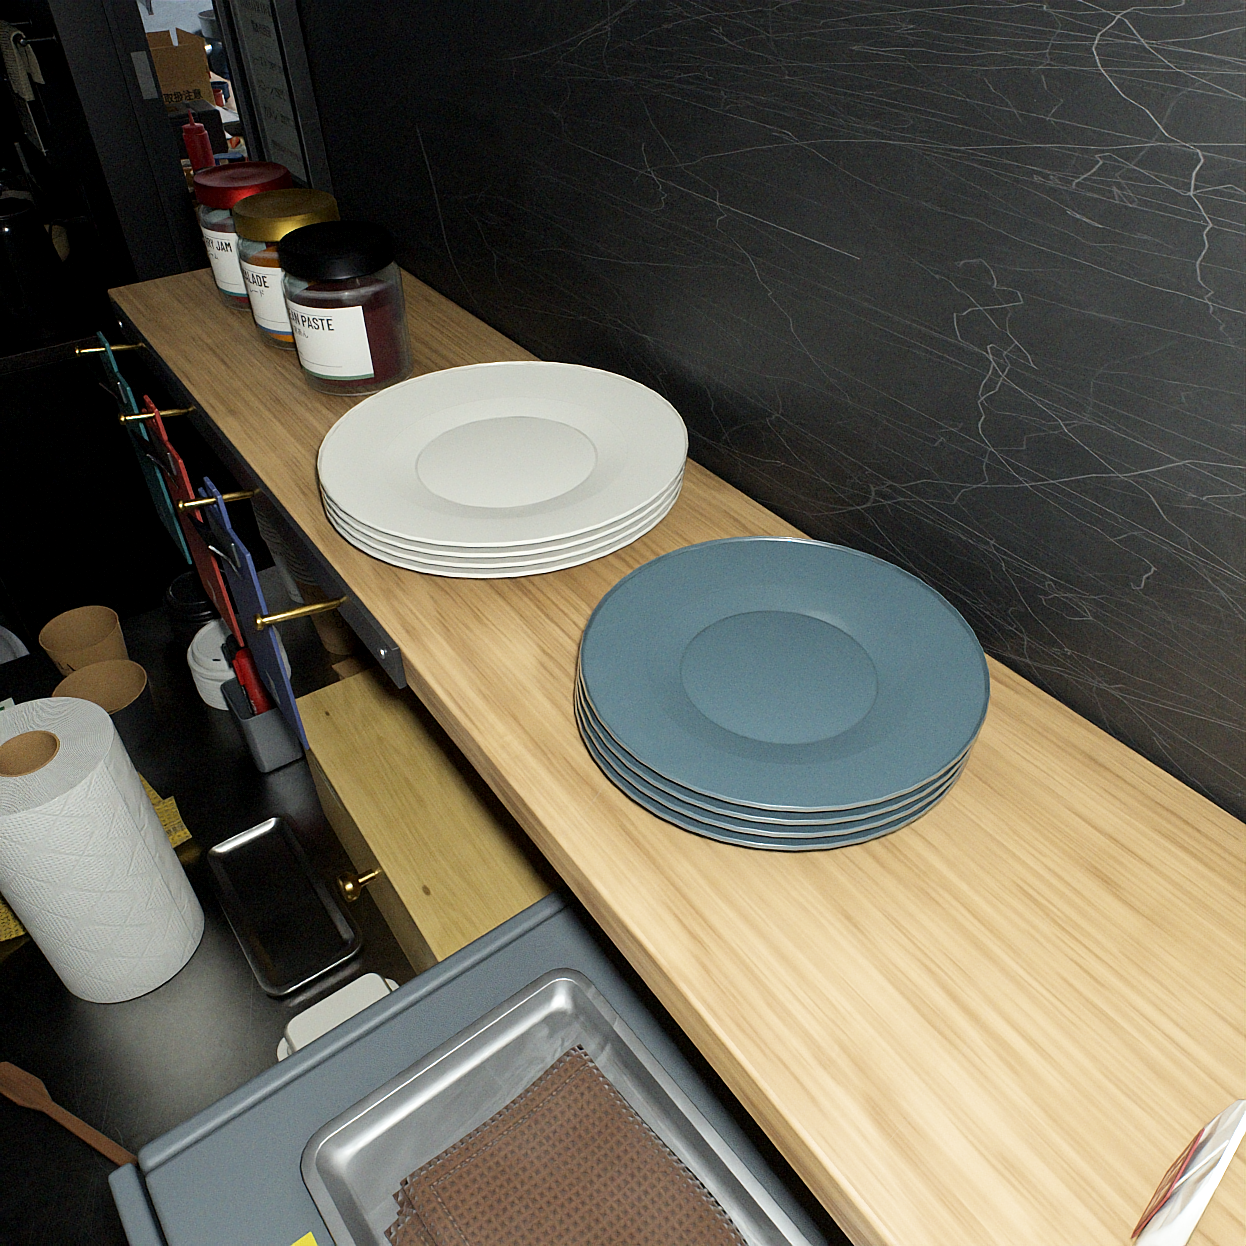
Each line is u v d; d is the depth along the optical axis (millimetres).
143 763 971
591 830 361
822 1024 302
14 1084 722
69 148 1949
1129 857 349
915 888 340
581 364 632
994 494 401
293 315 606
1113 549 365
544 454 522
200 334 707
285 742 949
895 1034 300
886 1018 304
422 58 652
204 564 707
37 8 1676
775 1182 453
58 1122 703
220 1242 436
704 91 449
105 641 1029
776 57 408
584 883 352
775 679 386
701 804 332
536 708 410
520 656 435
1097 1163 271
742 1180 442
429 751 782
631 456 510
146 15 5109
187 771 962
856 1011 305
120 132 1696
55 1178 676
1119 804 367
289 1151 466
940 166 364
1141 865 346
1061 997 308
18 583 2049
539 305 648
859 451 455
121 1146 689
